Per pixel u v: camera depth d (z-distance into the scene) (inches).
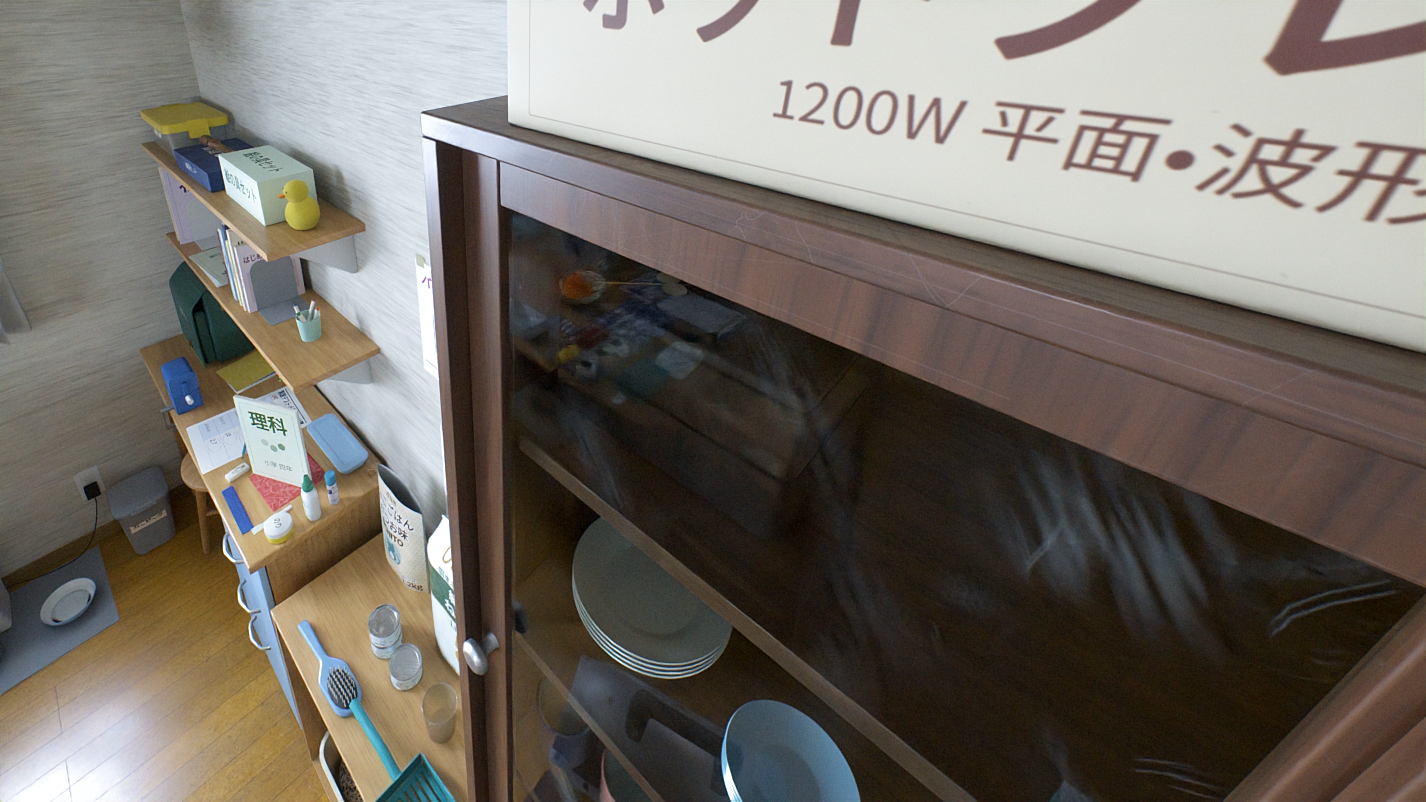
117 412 78.93
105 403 77.53
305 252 46.96
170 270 78.23
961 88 6.45
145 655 68.34
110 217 71.55
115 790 57.02
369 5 37.42
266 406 53.29
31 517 75.41
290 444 54.44
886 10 6.76
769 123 8.14
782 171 8.20
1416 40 4.35
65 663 67.63
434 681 44.44
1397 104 4.49
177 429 68.43
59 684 65.63
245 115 62.95
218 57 64.49
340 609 49.56
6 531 73.89
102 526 81.86
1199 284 5.53
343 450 59.55
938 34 6.46
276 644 55.14
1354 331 4.94
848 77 7.25
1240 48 4.96
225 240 56.96
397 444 55.66
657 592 21.15
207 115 65.74
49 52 62.98
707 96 8.72
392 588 51.20
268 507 54.62
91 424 77.10
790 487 12.56
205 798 56.39
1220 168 5.23
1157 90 5.38
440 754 40.28
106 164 69.63
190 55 72.34
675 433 14.49
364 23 38.52
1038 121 6.05
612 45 9.74
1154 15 5.27
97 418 77.40
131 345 77.63
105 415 77.98
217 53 64.37
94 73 66.23
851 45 7.13
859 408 15.55
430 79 34.53
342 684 43.67
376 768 39.60
